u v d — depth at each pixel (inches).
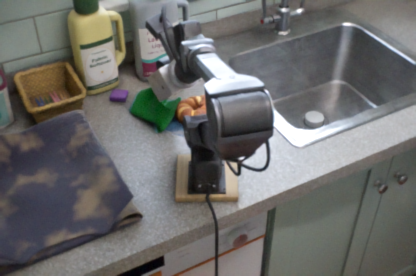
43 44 51.27
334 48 65.31
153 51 51.87
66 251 37.86
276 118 49.58
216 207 41.14
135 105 49.93
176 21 51.13
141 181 43.29
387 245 63.73
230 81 30.01
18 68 51.44
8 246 37.08
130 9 50.22
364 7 67.27
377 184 52.32
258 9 61.66
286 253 51.95
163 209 40.96
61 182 42.09
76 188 41.60
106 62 50.84
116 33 51.69
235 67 59.08
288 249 51.69
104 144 46.80
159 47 51.85
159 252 39.11
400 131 48.33
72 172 42.74
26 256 36.77
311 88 67.03
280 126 48.60
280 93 64.87
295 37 61.28
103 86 52.19
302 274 57.05
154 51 51.91
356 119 49.51
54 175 42.68
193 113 48.27
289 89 65.27
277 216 47.21
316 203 49.85
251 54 59.28
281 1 59.50
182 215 40.50
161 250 39.08
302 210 49.34
